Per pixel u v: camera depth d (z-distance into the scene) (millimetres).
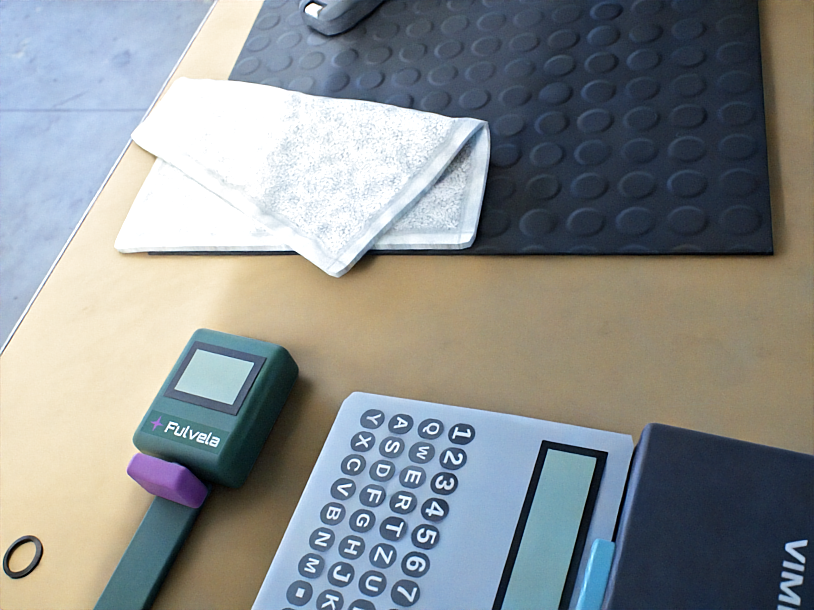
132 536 340
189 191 448
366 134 421
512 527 261
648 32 435
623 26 443
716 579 224
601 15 453
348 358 364
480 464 278
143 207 452
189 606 315
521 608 244
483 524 264
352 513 286
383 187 405
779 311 324
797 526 227
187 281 418
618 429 313
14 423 392
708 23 427
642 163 383
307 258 396
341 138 426
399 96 456
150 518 337
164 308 411
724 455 244
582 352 336
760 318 324
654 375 322
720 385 312
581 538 250
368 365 359
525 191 392
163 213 443
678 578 227
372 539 277
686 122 391
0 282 1833
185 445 332
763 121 379
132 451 365
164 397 350
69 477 366
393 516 278
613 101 412
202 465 327
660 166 379
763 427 299
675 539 233
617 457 263
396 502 281
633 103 407
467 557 260
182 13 2309
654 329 334
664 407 313
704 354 322
